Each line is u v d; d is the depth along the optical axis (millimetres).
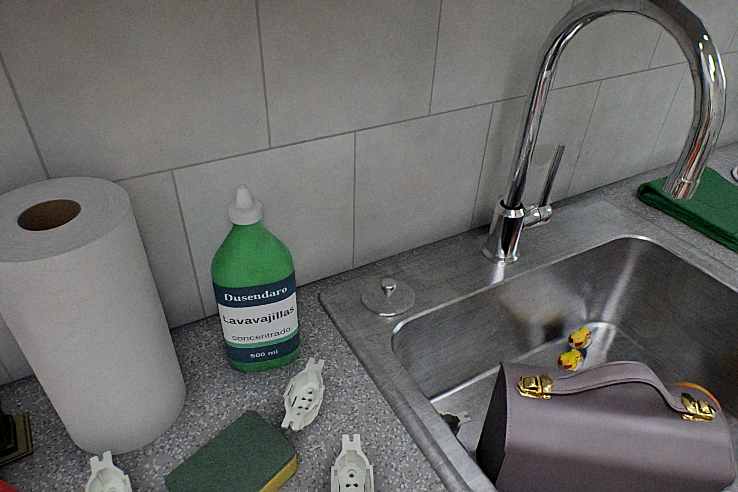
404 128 602
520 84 656
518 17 595
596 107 759
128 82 430
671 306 763
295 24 472
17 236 353
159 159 479
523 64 640
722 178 881
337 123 553
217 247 564
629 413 488
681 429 477
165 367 466
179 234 532
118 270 379
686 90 852
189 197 515
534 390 494
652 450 470
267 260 470
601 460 473
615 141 832
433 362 690
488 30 584
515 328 752
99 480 428
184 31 430
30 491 442
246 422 465
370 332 598
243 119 498
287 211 584
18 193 397
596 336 838
